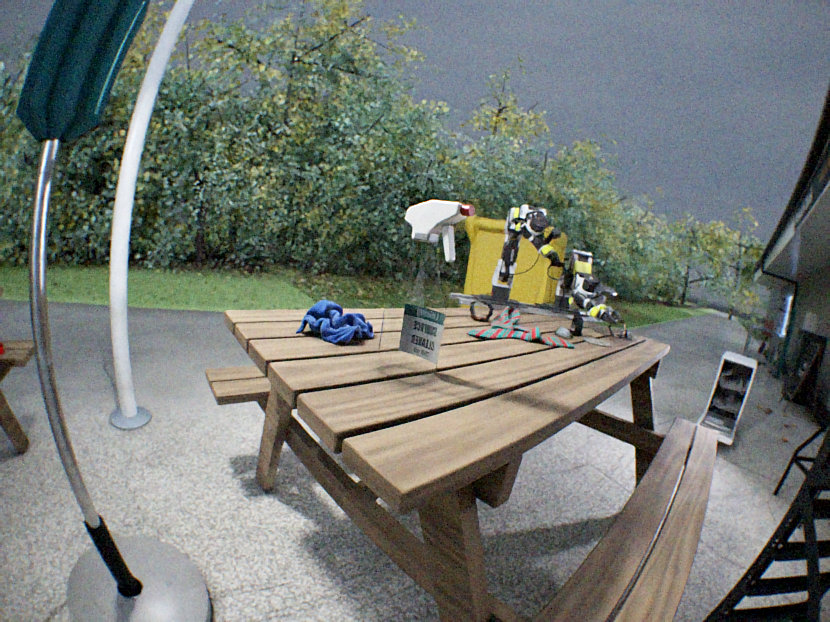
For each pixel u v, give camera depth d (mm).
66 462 362
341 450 395
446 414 479
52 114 228
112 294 1099
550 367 776
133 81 4092
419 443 393
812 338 2817
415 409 480
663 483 803
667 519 642
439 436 416
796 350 3163
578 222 11437
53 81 200
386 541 639
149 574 535
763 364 5406
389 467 337
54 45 165
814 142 1260
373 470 333
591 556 546
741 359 2090
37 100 188
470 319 1199
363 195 7348
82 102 267
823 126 1027
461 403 534
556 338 1041
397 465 342
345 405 454
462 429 442
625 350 1090
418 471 338
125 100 4026
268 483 1114
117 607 380
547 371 743
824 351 2658
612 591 447
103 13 201
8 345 667
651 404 1258
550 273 3117
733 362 2084
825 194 1387
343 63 5881
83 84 252
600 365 854
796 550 404
